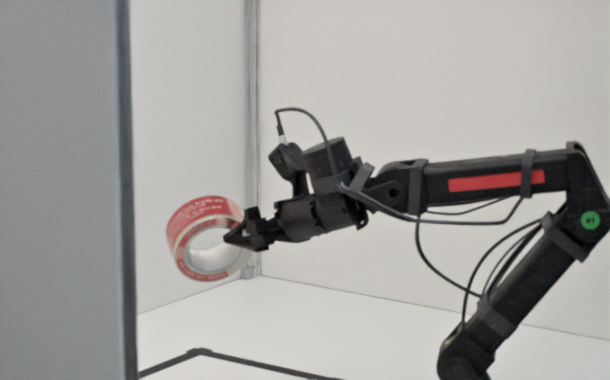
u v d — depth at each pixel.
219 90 2.859
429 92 2.722
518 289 2.089
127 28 1.409
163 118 2.741
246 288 2.914
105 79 1.407
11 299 1.525
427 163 2.112
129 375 1.471
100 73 1.409
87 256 1.458
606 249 2.584
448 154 2.722
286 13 2.862
